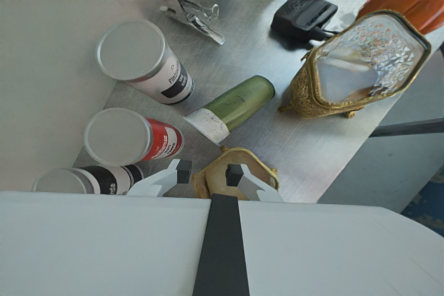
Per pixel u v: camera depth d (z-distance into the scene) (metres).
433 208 0.802
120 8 0.248
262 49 0.250
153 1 0.286
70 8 0.201
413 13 0.156
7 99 0.200
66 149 0.308
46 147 0.274
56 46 0.210
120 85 0.304
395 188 0.924
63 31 0.208
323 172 0.234
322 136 0.234
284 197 0.245
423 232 0.053
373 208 0.064
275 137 0.247
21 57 0.190
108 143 0.177
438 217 0.766
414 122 0.626
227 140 0.263
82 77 0.259
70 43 0.221
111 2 0.234
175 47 0.280
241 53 0.257
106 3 0.230
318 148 0.235
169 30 0.282
